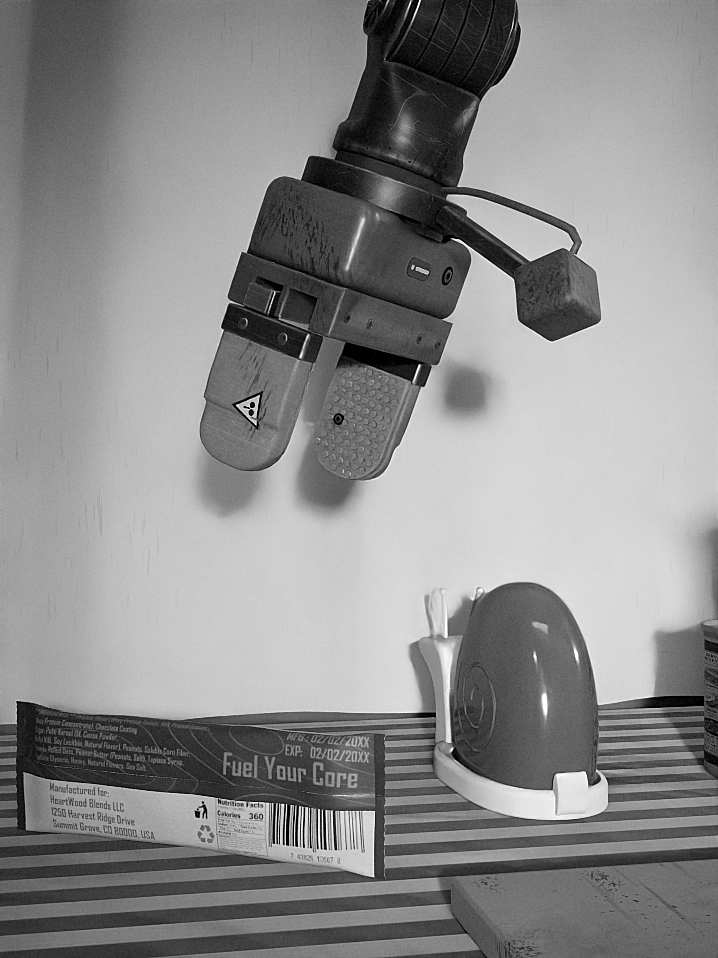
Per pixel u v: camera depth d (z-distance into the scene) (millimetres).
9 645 882
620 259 950
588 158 936
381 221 513
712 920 465
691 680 980
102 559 870
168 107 880
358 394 604
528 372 917
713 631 727
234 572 909
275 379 519
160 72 877
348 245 510
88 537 871
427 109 528
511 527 914
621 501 955
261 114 904
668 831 630
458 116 535
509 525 914
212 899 535
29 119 879
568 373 931
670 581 978
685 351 975
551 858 588
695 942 444
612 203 945
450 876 564
